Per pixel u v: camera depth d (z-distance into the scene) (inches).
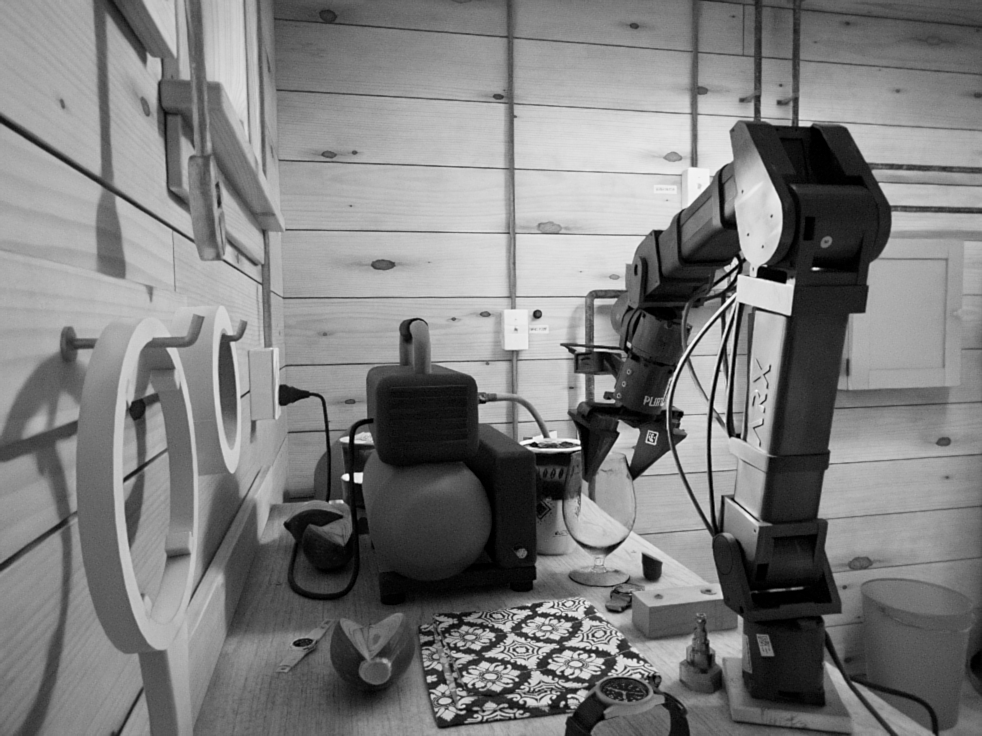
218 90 22.72
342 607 30.30
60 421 11.52
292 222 74.87
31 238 12.58
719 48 84.36
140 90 20.20
